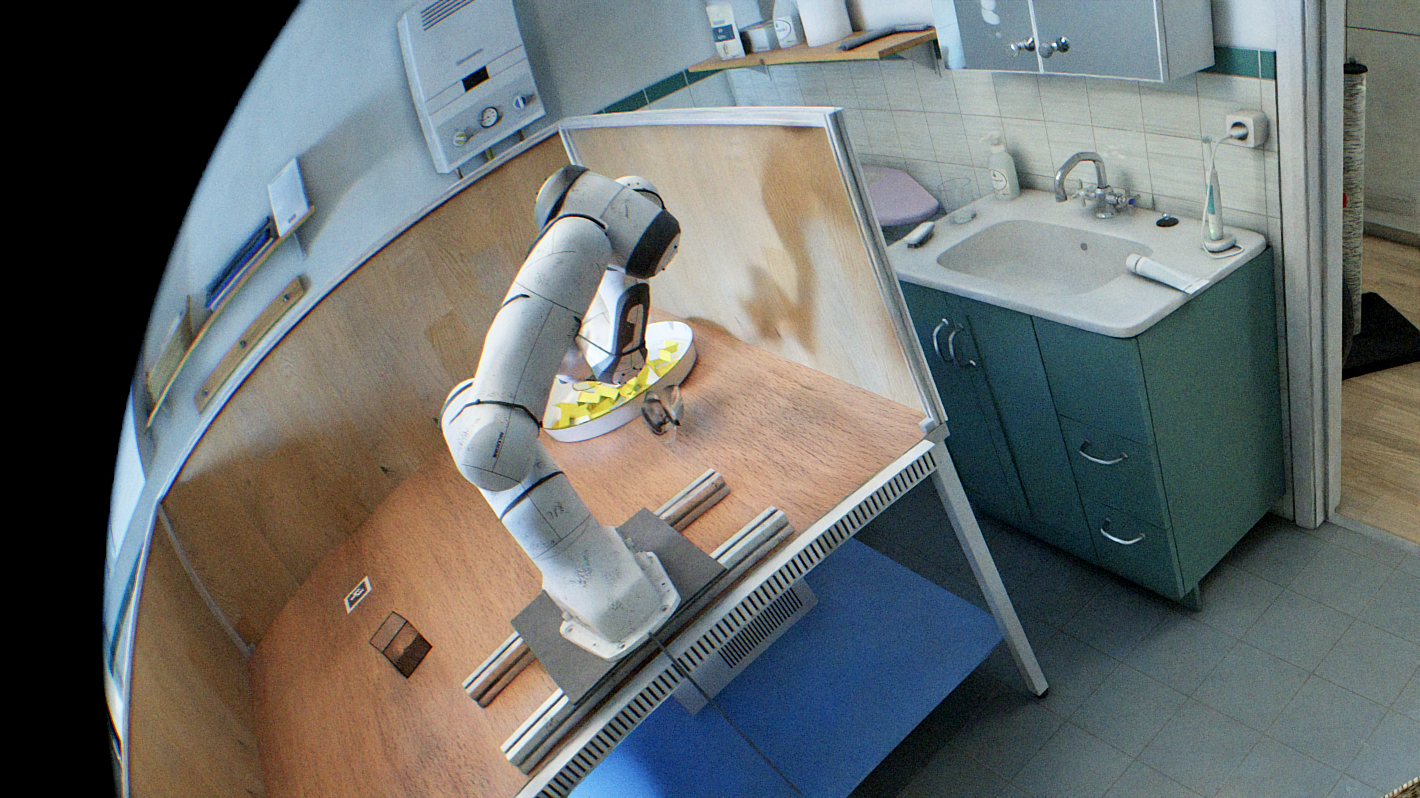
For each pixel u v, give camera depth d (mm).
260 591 1034
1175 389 1662
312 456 1099
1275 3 1298
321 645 1048
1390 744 1910
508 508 847
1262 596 2188
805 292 1306
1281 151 1531
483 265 1347
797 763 1597
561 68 1629
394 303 1172
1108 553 2071
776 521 1162
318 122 922
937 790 1821
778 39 1739
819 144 1000
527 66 1413
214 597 883
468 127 1354
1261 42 1383
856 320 1283
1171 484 1801
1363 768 1871
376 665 1020
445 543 1216
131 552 624
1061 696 1989
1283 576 2232
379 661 1026
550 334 784
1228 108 1515
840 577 1930
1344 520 2364
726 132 1083
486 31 1227
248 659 1015
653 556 1094
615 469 1325
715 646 1102
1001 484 2109
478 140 1404
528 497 860
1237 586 2210
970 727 1930
